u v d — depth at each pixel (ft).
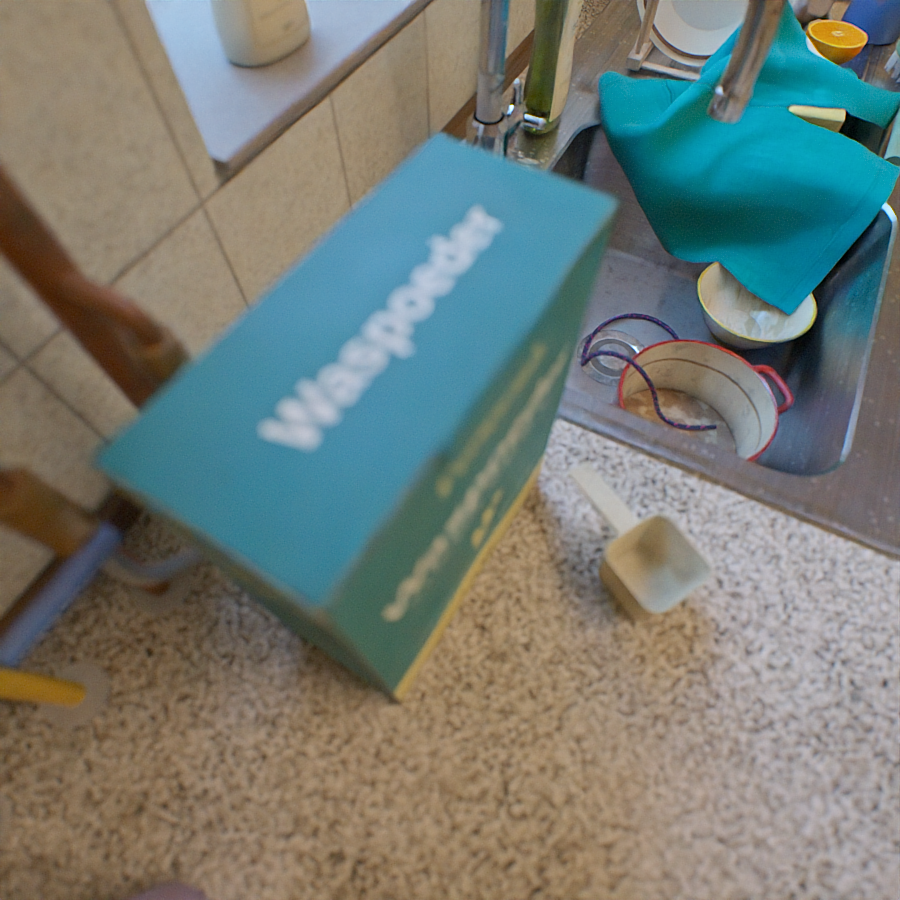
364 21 1.463
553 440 1.507
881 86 2.366
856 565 1.345
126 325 0.745
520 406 0.807
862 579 1.329
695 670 1.229
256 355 0.607
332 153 1.546
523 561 1.346
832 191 2.040
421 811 1.099
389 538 0.553
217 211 1.268
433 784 1.122
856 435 1.512
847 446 1.504
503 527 1.295
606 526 1.390
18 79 0.827
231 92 1.302
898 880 1.052
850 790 1.121
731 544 1.369
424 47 1.728
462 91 2.064
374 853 1.066
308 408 0.574
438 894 1.037
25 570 1.201
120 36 0.929
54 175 0.926
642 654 1.245
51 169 0.918
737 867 1.059
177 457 0.546
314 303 0.643
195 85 1.316
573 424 1.529
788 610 1.293
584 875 1.052
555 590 1.313
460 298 0.648
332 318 0.633
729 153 2.109
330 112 1.469
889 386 1.591
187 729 1.166
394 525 0.547
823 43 2.316
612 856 1.066
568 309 0.779
